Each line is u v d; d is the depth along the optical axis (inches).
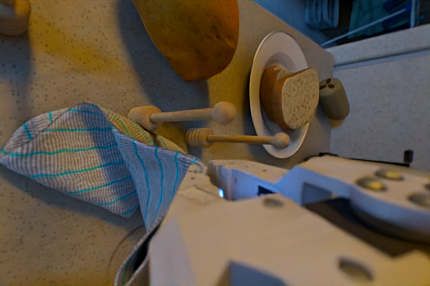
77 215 6.25
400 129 18.60
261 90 11.71
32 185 5.50
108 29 6.55
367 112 20.20
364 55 20.05
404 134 18.43
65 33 5.80
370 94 19.93
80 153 5.82
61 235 6.01
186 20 5.79
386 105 19.16
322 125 19.85
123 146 5.32
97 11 6.31
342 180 2.06
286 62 13.72
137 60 7.24
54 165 5.27
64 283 6.12
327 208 2.12
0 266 5.17
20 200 5.36
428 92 17.21
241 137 7.06
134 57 7.16
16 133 5.15
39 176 5.11
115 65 6.75
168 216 2.24
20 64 5.21
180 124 8.63
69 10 5.84
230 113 4.21
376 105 19.67
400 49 18.24
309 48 16.87
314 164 2.53
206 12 5.76
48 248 5.81
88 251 6.52
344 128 21.68
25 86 5.30
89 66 6.25
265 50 11.49
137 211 7.55
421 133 17.67
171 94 8.25
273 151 12.59
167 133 8.23
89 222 6.49
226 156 10.70
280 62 13.41
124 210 6.73
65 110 5.82
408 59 17.93
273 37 11.88
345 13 98.27
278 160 14.42
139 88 7.35
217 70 7.29
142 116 6.42
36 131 5.39
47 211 5.75
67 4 5.80
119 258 7.20
